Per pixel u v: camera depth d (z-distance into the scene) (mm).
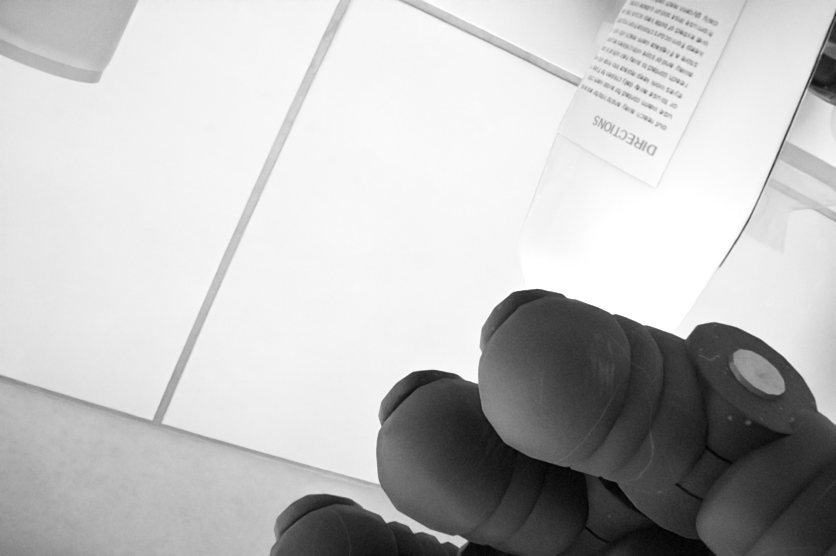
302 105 485
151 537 543
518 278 550
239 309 508
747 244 591
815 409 107
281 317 516
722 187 249
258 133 483
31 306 475
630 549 114
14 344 478
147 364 502
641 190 251
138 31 451
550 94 522
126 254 482
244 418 528
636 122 253
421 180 516
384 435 114
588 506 115
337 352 532
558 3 507
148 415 511
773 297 610
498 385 101
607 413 100
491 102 514
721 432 102
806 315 623
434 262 532
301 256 509
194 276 496
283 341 521
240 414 526
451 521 112
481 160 522
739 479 101
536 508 114
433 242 529
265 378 524
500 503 112
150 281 490
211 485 544
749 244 591
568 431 100
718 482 104
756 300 606
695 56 246
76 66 298
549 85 520
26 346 480
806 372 638
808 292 617
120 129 462
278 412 532
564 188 267
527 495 112
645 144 250
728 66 244
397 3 483
